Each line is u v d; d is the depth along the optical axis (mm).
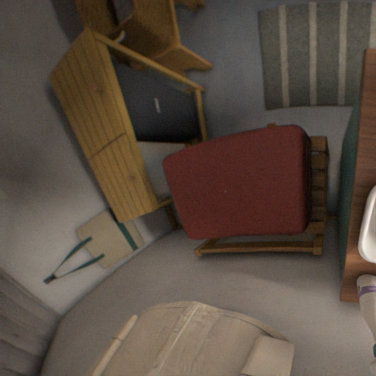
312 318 403
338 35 265
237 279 516
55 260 267
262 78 429
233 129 633
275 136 285
